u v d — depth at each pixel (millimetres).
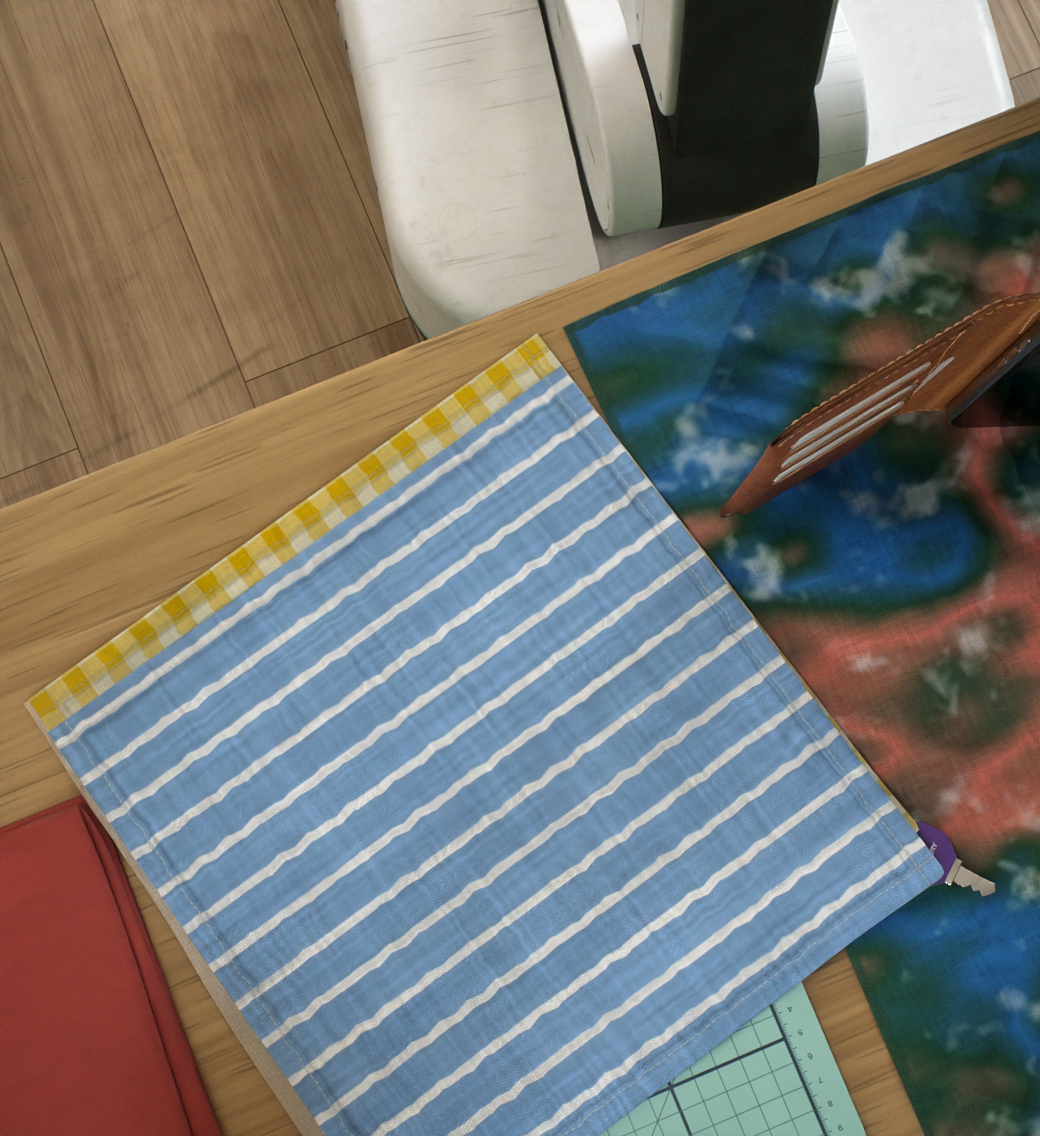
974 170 699
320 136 1666
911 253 691
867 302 690
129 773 659
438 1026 644
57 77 1673
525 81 1276
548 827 656
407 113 1272
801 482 680
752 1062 646
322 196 1657
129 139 1664
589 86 1145
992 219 696
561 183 1265
